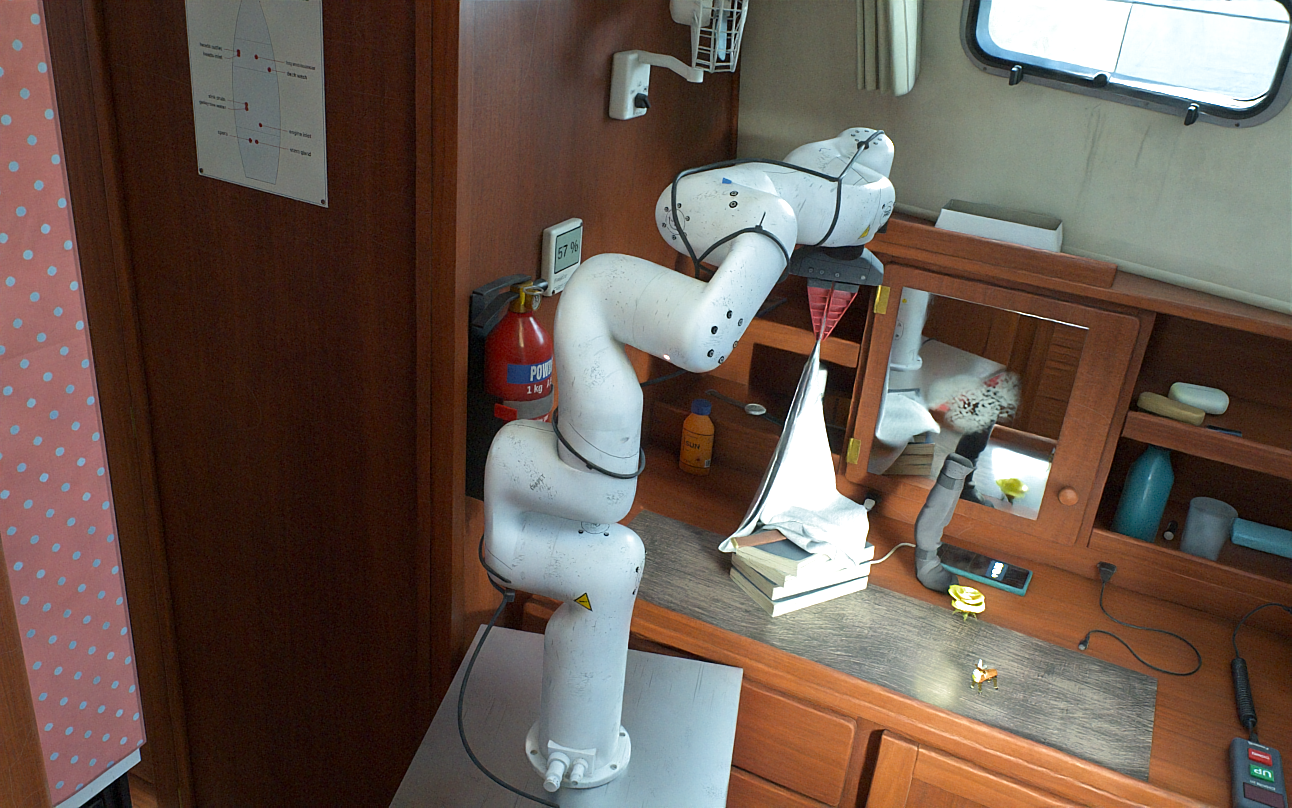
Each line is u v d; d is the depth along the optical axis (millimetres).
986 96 1679
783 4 1830
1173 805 1290
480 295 1270
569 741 1242
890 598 1651
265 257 1406
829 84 1844
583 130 1512
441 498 1392
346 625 1590
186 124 1385
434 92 1185
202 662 1782
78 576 1000
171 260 1484
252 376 1494
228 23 1298
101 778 1105
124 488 1701
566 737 1241
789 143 1950
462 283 1276
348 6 1217
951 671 1504
